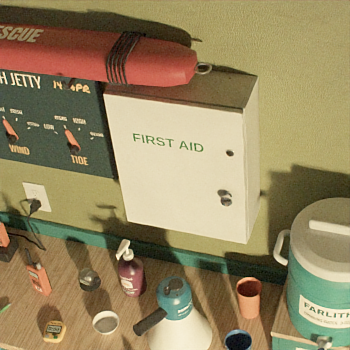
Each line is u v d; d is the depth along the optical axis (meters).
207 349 2.155
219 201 1.930
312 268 1.753
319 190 1.993
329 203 1.879
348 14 1.595
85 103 2.037
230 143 1.776
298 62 1.731
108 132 2.089
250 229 2.025
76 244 2.504
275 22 1.675
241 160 1.802
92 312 2.290
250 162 1.872
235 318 2.226
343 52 1.668
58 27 1.847
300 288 1.838
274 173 2.007
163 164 1.905
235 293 2.295
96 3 1.808
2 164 2.385
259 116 1.886
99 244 2.474
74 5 1.835
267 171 2.010
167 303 2.010
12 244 2.467
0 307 2.333
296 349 2.028
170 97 1.766
